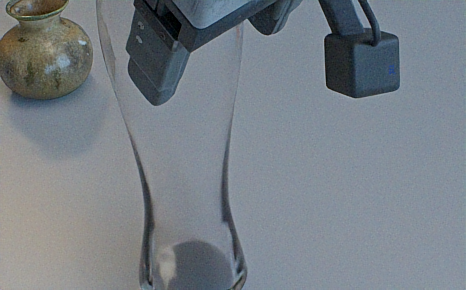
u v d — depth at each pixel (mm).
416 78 942
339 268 763
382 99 919
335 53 475
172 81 579
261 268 765
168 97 598
